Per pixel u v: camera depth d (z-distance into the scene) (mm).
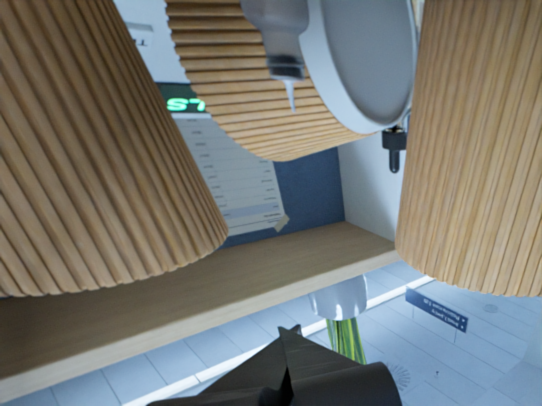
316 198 720
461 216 117
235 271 571
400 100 187
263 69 163
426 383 2639
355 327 877
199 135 524
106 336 418
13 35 81
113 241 109
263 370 82
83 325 431
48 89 87
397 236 150
